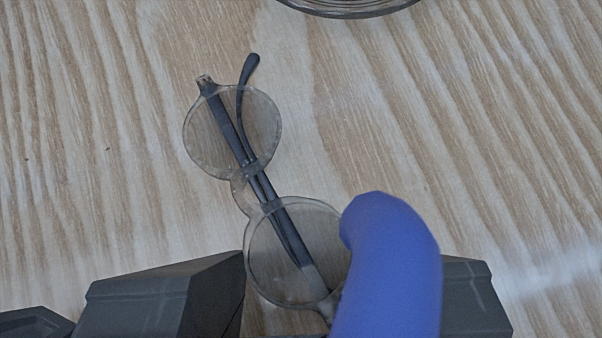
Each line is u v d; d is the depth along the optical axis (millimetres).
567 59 238
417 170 225
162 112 234
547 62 238
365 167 225
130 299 113
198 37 245
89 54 243
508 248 215
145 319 108
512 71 237
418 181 223
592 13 245
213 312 138
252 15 247
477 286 110
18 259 217
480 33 243
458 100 234
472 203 220
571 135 228
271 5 249
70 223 221
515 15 245
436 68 238
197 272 123
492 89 235
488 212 219
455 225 218
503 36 242
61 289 213
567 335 205
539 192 221
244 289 197
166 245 217
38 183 226
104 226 220
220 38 244
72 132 232
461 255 214
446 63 239
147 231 219
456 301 107
